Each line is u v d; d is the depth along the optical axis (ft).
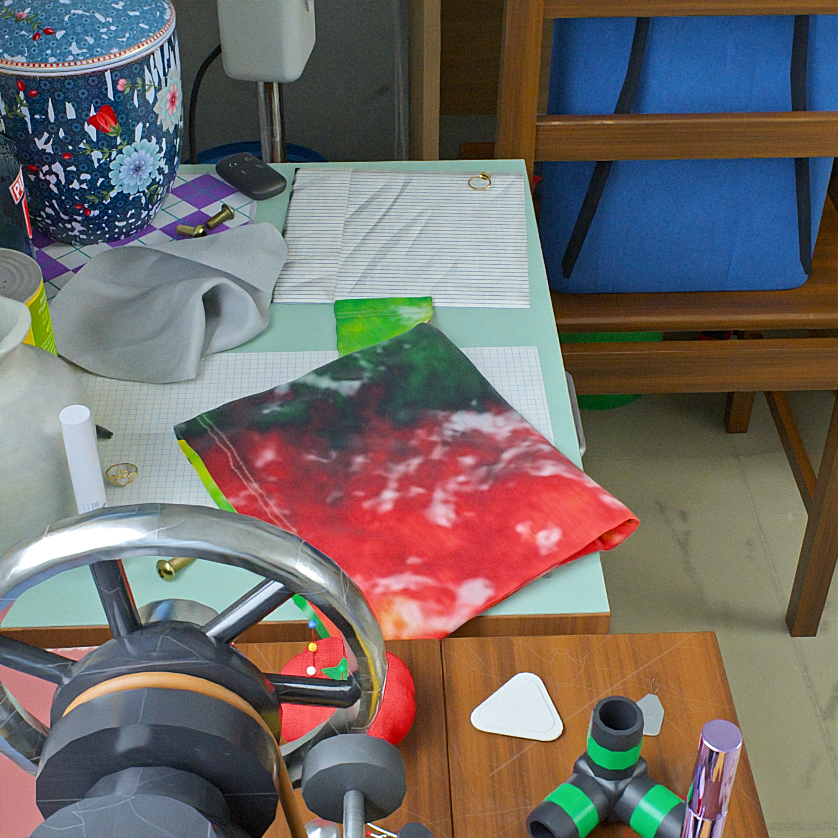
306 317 3.259
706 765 1.643
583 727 2.196
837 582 5.883
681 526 6.138
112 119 3.184
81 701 1.275
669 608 5.769
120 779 1.227
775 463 6.457
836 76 4.400
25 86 3.102
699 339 7.044
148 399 3.022
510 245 3.492
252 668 1.314
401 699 2.102
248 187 3.609
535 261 3.441
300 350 3.162
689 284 4.867
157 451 2.892
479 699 2.238
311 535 2.684
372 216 3.595
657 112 4.446
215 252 3.271
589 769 2.026
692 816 1.709
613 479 6.370
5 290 2.749
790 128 4.164
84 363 3.090
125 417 2.976
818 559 5.374
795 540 6.073
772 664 5.542
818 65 4.371
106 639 2.555
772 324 4.818
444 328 3.227
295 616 2.549
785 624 5.703
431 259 3.443
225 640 1.332
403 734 2.114
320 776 1.268
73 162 3.221
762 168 4.585
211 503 2.773
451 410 2.960
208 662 1.284
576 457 2.885
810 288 4.924
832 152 4.220
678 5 3.857
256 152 7.031
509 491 2.726
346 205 3.628
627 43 4.300
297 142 7.175
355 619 1.328
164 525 1.260
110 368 3.098
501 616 2.558
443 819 2.067
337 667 2.124
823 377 4.849
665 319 4.794
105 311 3.228
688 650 2.317
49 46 3.084
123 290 3.290
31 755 1.440
